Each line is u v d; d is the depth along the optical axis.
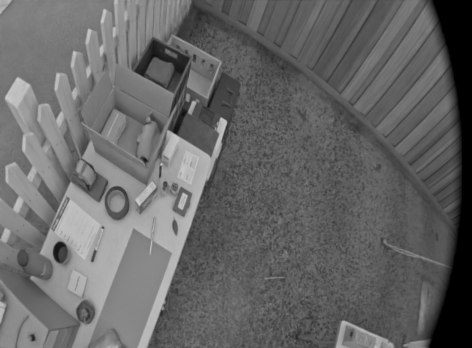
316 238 2.000
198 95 1.952
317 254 1.957
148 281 1.069
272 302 1.792
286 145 2.258
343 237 2.037
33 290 0.847
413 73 1.636
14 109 0.813
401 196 2.328
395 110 2.052
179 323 1.674
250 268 1.859
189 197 1.201
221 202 1.996
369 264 1.963
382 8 1.502
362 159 2.375
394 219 2.174
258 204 2.005
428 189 2.301
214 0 2.454
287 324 1.741
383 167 2.379
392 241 2.105
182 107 1.970
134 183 1.201
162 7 1.772
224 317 1.723
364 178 2.293
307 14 2.037
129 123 1.292
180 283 1.748
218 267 1.835
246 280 1.831
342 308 1.805
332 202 2.138
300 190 2.098
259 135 2.247
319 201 2.125
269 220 1.987
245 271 1.840
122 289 1.042
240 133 2.219
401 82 1.803
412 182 2.397
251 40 2.598
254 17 2.377
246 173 2.110
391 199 2.281
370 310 1.813
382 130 2.337
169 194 1.207
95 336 0.958
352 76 2.190
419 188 2.418
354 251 1.992
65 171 1.252
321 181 2.185
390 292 1.892
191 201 1.210
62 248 1.053
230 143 2.179
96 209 1.137
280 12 2.184
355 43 1.918
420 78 1.601
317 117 2.407
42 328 0.600
